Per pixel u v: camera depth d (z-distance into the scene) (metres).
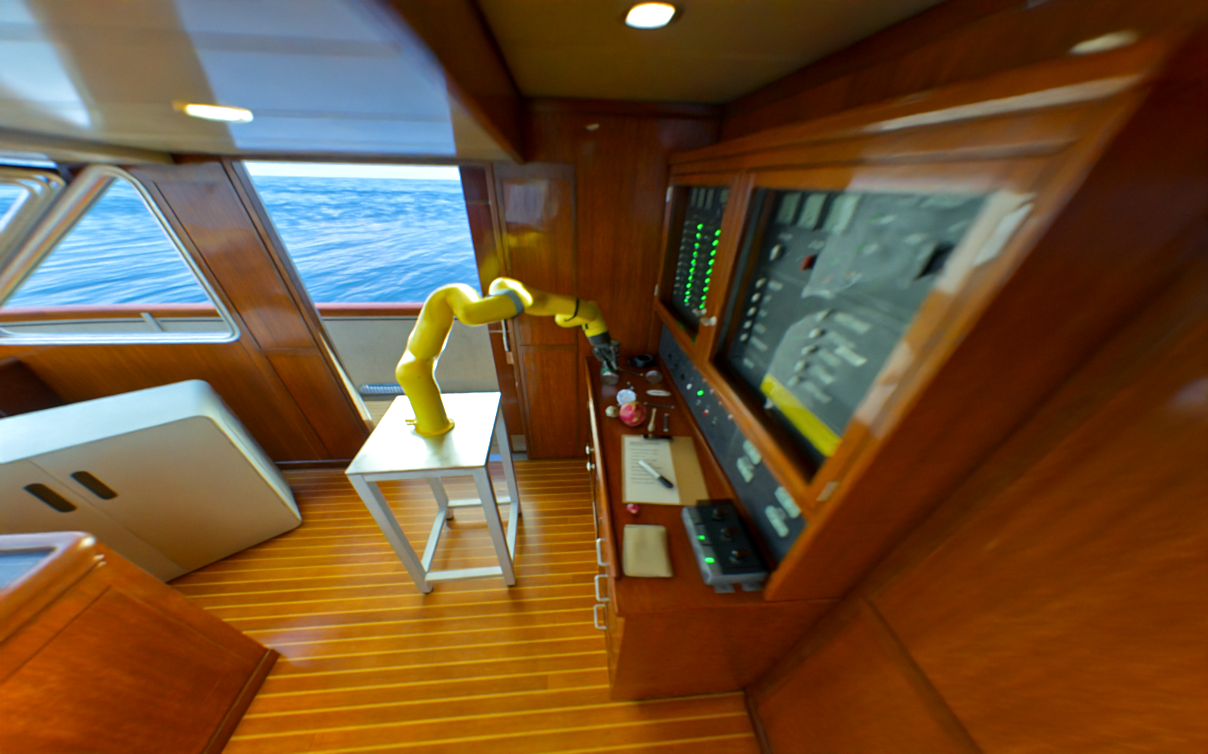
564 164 1.327
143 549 1.451
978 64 0.498
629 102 1.229
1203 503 0.331
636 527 0.908
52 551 0.816
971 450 0.487
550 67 0.891
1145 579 0.366
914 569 0.615
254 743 1.132
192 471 1.426
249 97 0.581
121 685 0.879
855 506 0.553
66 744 0.781
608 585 1.099
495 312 0.973
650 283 1.640
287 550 1.717
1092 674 0.406
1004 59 0.468
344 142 0.983
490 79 0.693
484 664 1.328
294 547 1.732
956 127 0.365
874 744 0.711
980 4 0.490
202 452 1.416
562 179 1.360
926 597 0.596
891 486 0.526
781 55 0.775
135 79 0.505
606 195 1.405
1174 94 0.252
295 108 0.643
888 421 0.454
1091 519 0.403
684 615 0.775
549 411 2.071
